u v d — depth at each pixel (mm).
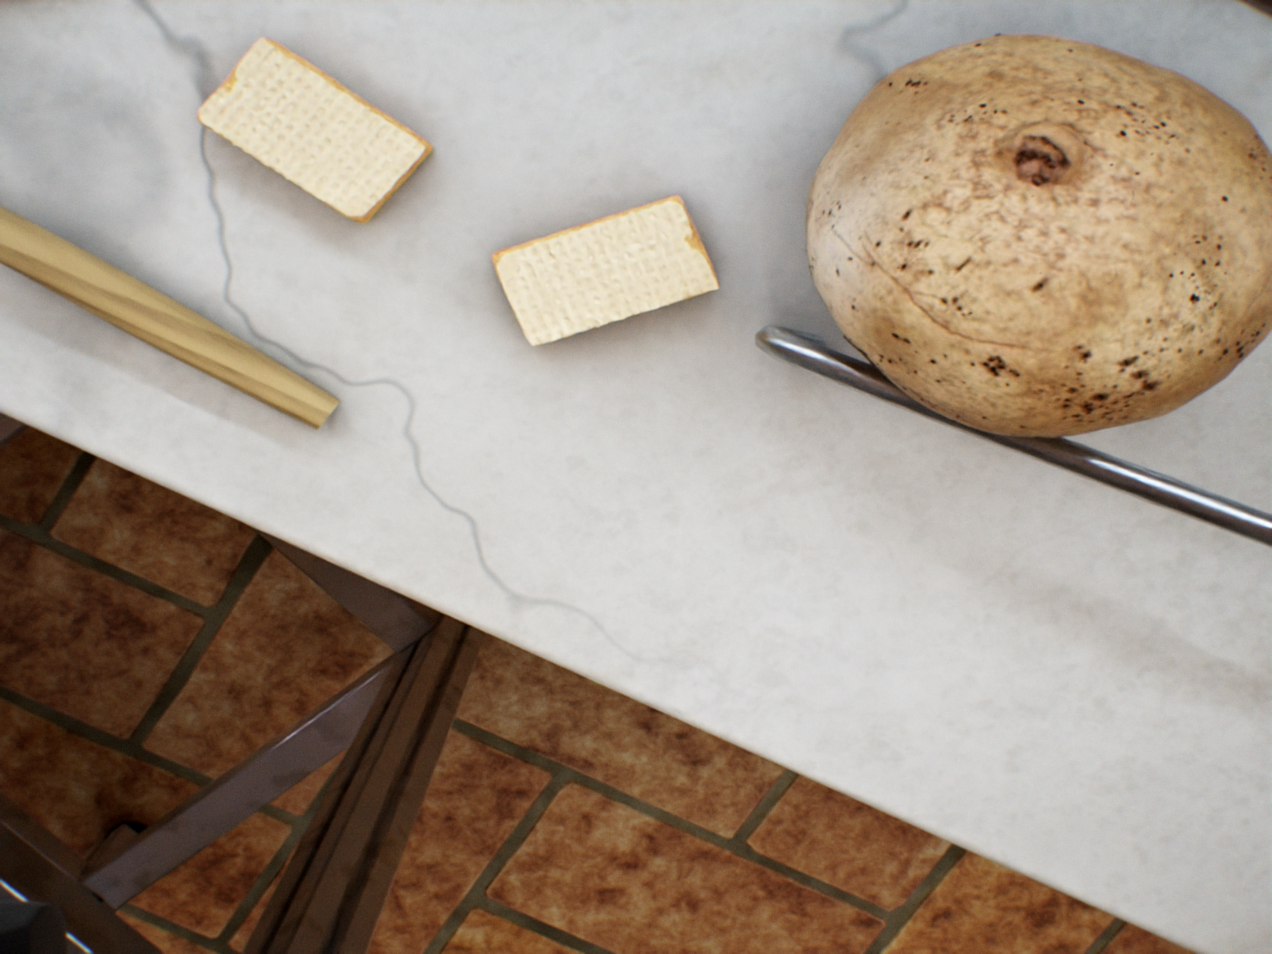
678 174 452
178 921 1511
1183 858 501
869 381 428
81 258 446
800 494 474
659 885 1488
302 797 1475
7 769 1476
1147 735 491
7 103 452
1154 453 468
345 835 913
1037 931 1490
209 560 1418
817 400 467
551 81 446
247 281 463
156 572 1423
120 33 446
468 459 474
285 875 909
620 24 442
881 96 396
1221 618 481
